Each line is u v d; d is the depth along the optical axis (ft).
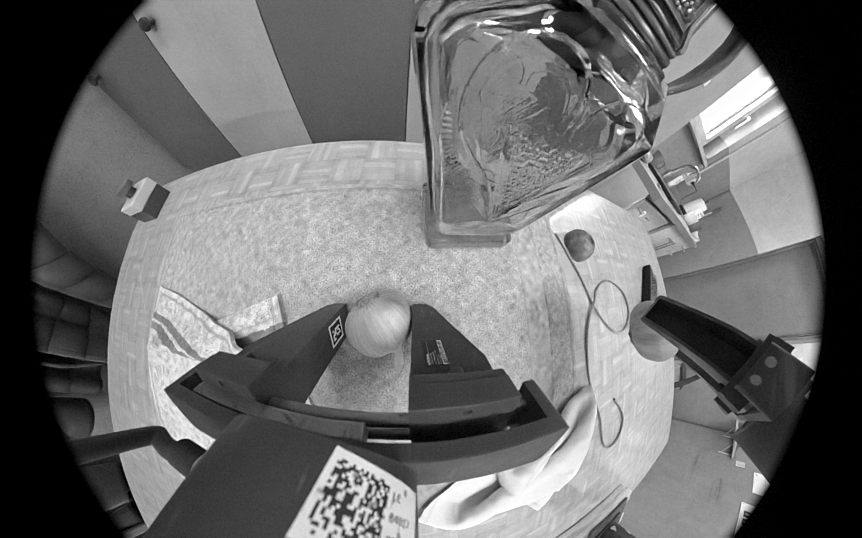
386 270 0.513
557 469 0.321
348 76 0.694
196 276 0.366
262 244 0.456
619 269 0.785
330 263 0.487
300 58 0.487
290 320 0.422
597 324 0.632
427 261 0.543
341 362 0.422
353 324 0.309
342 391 0.401
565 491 0.384
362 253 0.513
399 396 0.425
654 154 1.390
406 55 0.615
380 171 0.625
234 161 0.524
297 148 0.598
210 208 0.435
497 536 0.295
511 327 0.535
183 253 0.364
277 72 0.511
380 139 1.264
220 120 0.606
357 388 0.411
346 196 0.555
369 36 0.473
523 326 0.543
